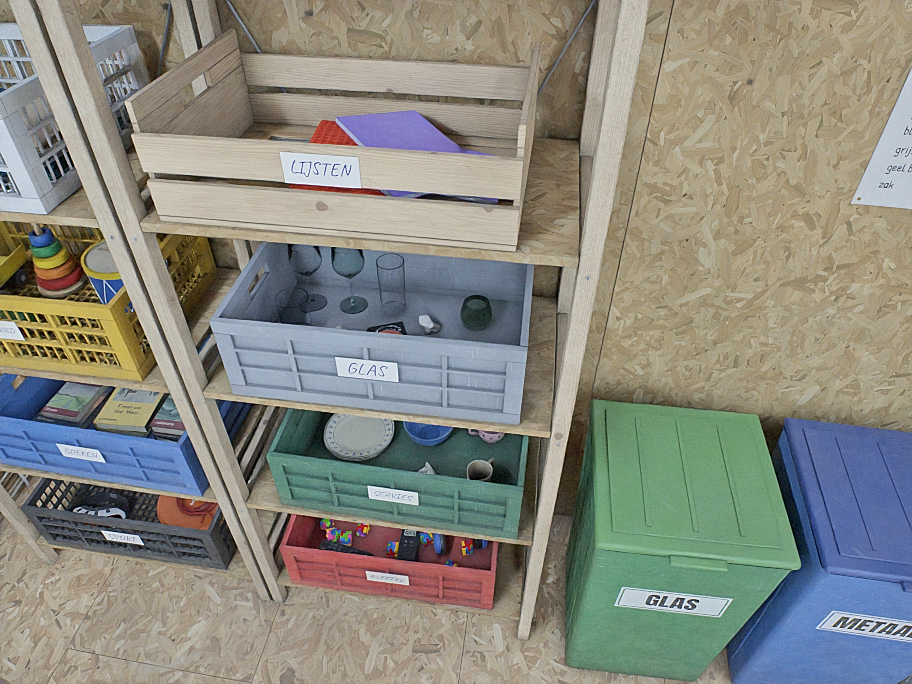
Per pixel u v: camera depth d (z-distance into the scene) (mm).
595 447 1516
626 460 1482
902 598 1317
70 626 1901
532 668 1822
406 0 1173
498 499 1438
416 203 951
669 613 1508
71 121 934
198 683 1784
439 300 1537
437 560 1914
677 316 1566
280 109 1297
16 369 1371
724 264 1448
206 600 1970
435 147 1120
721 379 1681
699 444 1517
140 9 1253
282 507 1589
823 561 1297
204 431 1412
